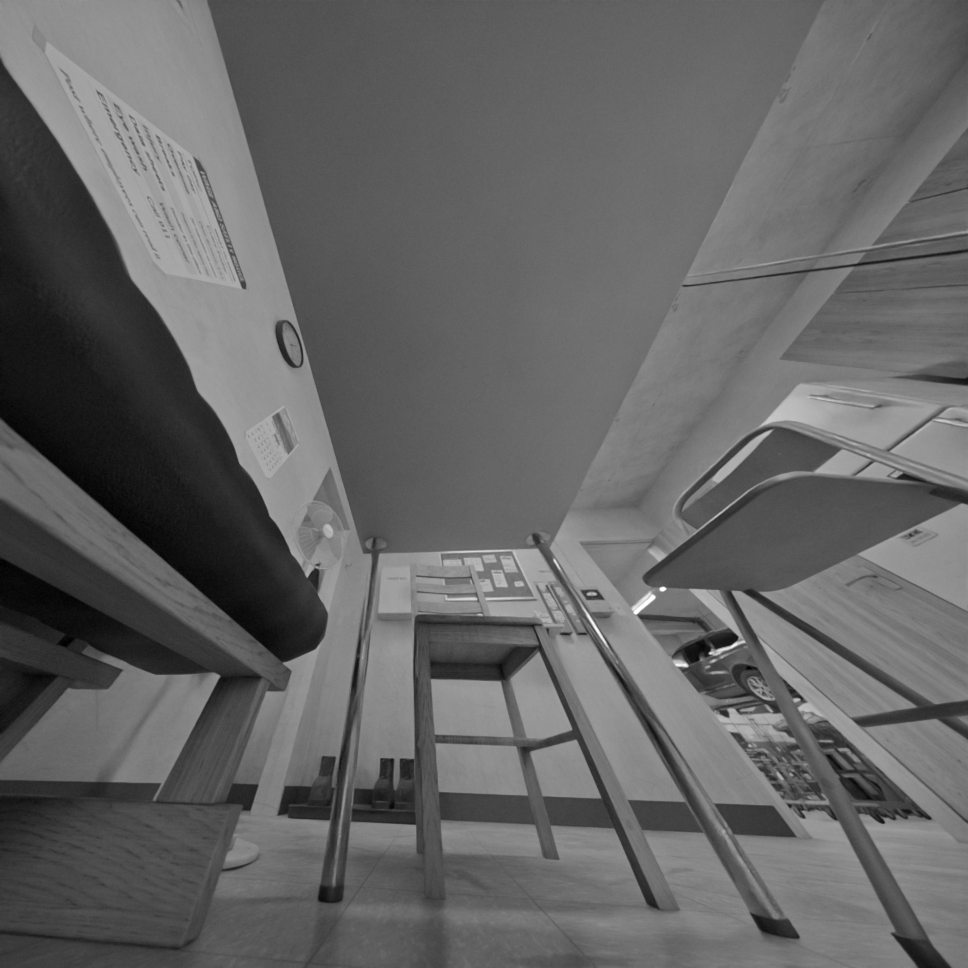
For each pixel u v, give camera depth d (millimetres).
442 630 718
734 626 2132
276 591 416
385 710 1753
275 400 1442
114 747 616
